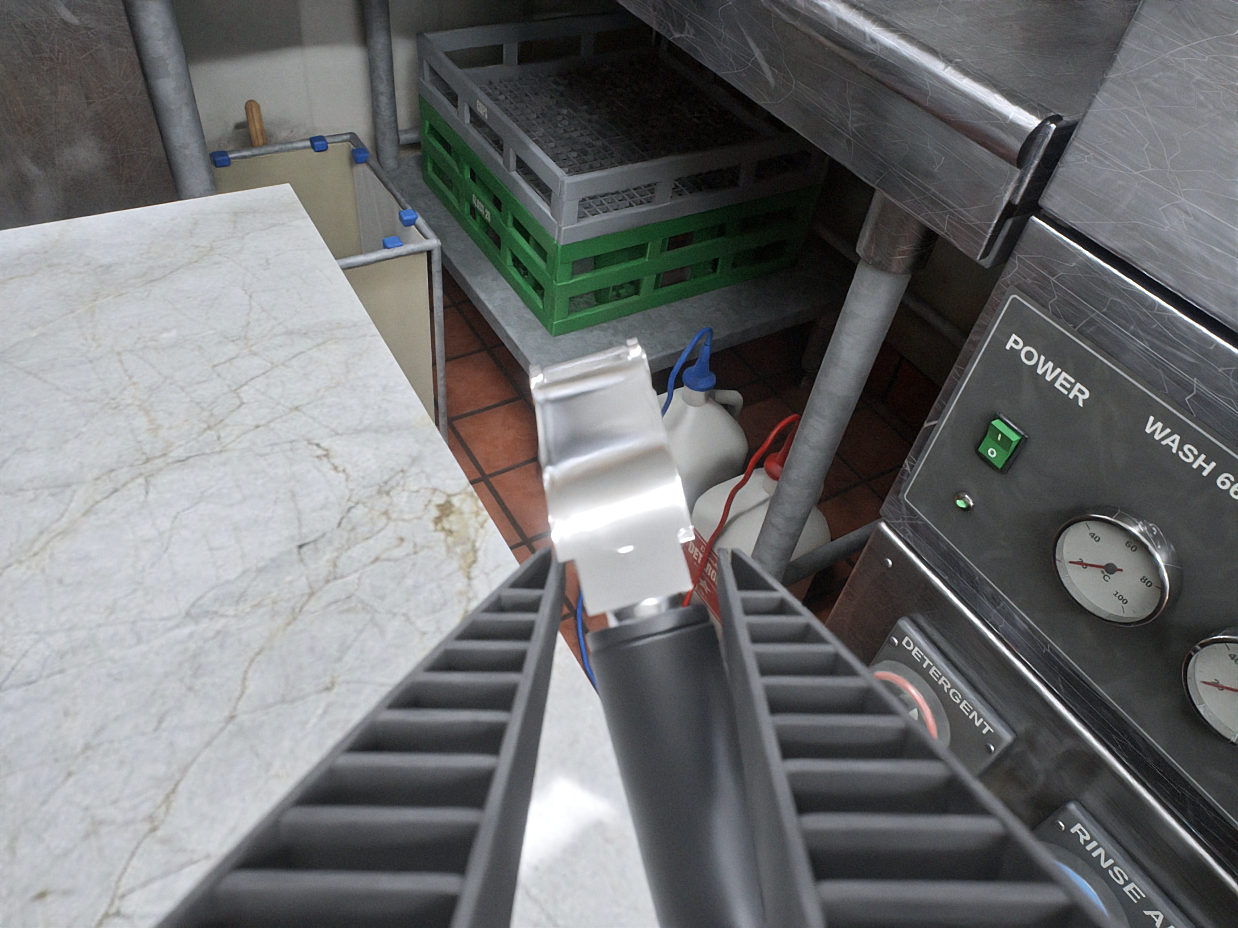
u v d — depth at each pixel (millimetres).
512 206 1315
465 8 1604
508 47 1512
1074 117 494
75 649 387
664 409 1210
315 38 1500
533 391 205
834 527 1481
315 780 104
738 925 146
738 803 152
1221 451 460
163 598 409
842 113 600
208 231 608
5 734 358
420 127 1621
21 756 353
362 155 1285
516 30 1498
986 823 96
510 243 1364
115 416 482
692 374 1235
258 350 532
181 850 336
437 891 87
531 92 1524
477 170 1383
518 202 1294
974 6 761
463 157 1414
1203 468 471
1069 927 87
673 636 156
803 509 868
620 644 157
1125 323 482
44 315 531
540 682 138
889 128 570
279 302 565
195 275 574
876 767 107
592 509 169
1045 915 86
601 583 163
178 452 470
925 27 711
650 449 176
